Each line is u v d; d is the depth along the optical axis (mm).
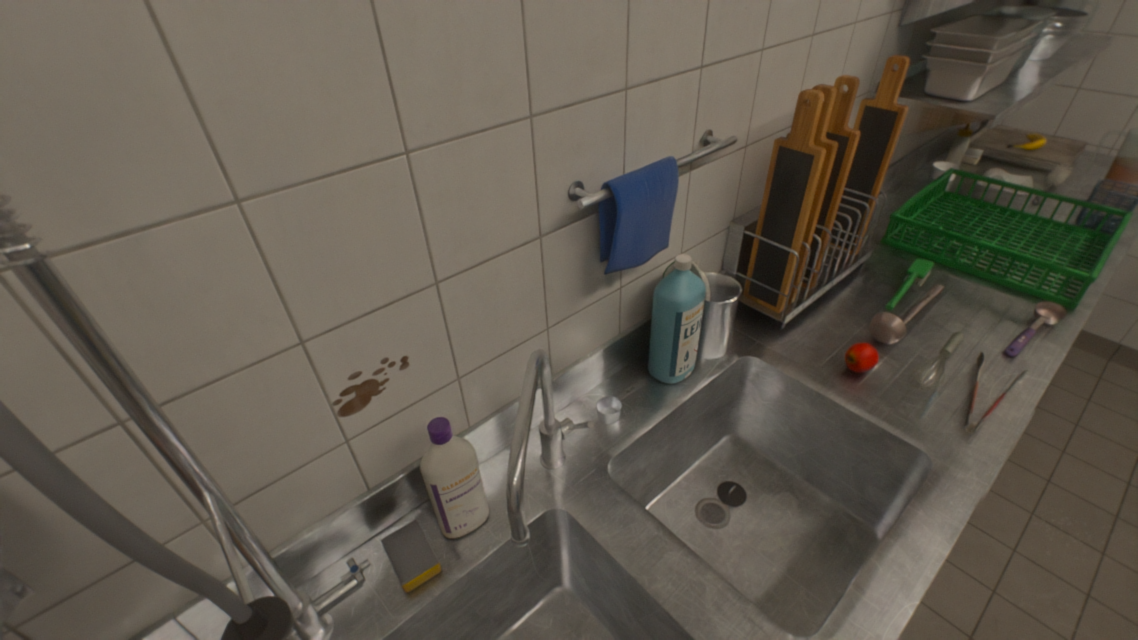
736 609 819
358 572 802
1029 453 2086
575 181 891
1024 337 1263
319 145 602
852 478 1201
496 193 798
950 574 1724
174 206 537
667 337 1123
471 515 905
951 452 1039
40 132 450
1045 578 1706
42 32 426
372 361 784
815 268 1379
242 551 643
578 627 1062
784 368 1236
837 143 1121
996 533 1830
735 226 1302
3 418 216
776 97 1203
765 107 1191
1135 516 1866
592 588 1025
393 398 843
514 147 783
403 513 956
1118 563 1738
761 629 795
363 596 850
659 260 1181
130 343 565
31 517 576
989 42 1322
